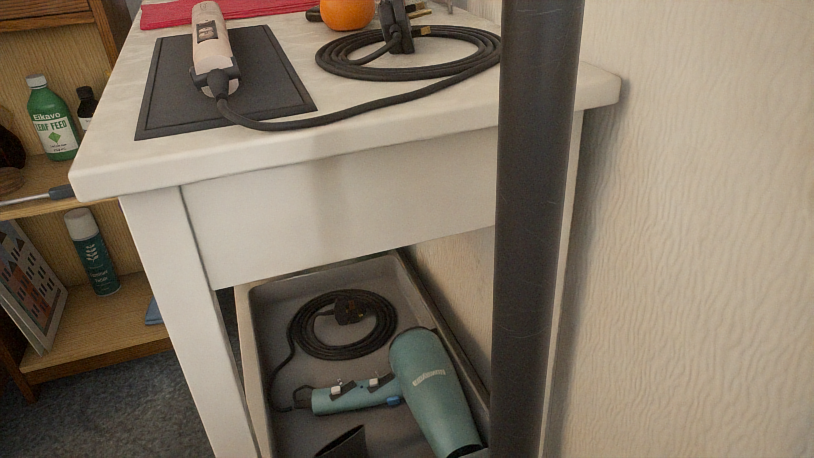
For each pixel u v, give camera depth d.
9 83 1.127
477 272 0.857
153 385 1.212
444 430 0.735
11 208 0.998
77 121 1.199
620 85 0.432
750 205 0.356
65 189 1.011
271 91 0.437
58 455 1.074
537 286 0.190
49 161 1.169
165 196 0.382
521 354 0.206
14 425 1.142
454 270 0.964
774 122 0.328
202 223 0.408
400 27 0.498
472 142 0.447
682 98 0.391
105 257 1.296
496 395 0.226
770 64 0.322
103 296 1.327
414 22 0.632
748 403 0.393
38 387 1.209
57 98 1.120
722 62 0.353
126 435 1.104
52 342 1.196
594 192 0.516
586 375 0.603
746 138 0.348
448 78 0.432
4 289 1.096
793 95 0.313
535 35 0.148
